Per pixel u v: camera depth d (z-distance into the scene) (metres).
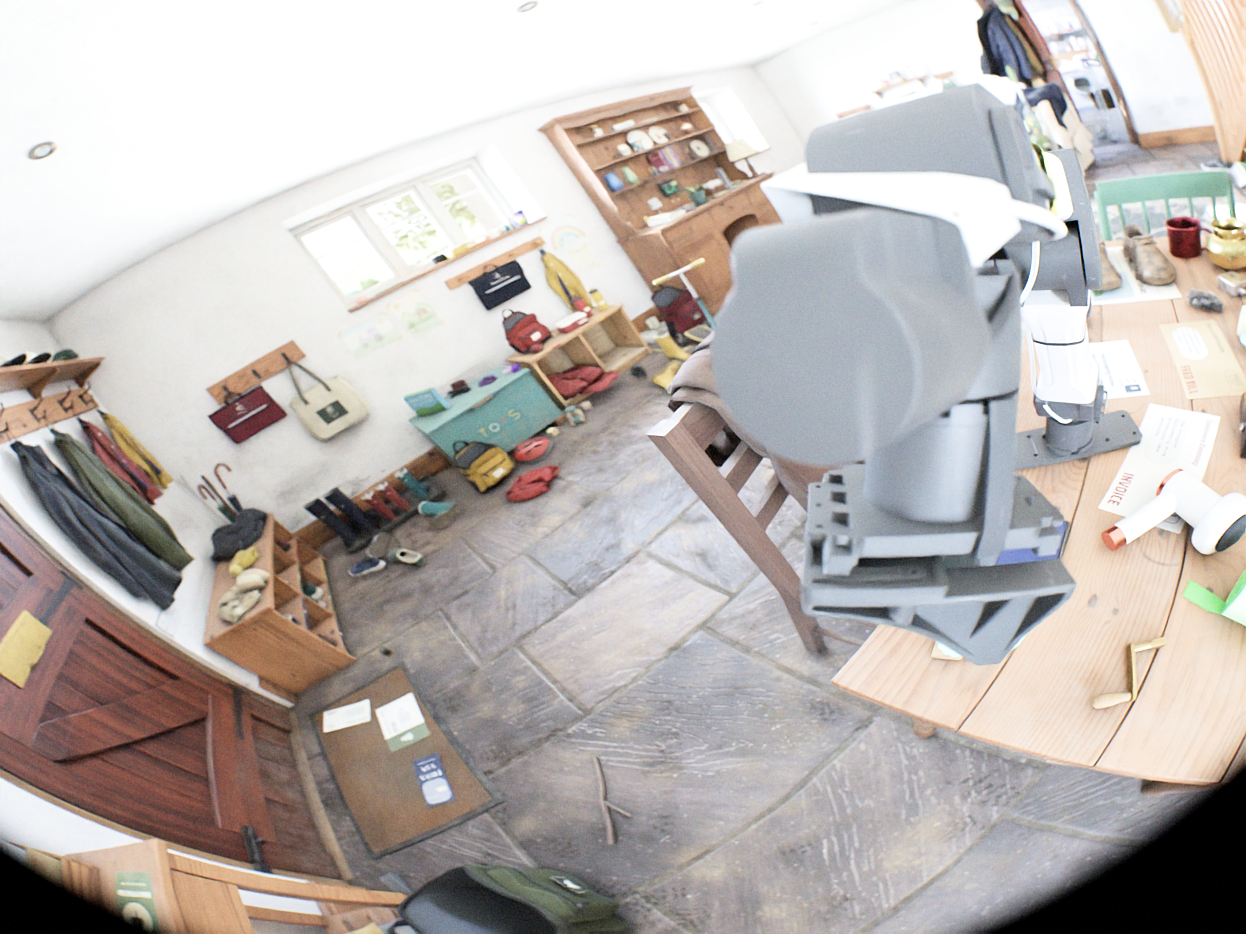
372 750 0.877
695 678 0.907
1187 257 0.457
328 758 0.847
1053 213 0.195
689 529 1.507
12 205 0.794
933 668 0.263
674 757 0.676
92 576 0.904
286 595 1.545
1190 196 0.501
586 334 3.385
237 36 0.833
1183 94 1.480
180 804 0.327
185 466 2.105
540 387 2.722
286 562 1.843
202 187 1.659
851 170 0.140
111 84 0.694
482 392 2.634
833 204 0.154
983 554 0.110
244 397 2.244
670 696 0.875
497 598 1.522
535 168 3.237
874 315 0.084
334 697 1.166
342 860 0.393
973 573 0.115
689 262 3.300
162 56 0.727
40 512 0.896
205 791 0.434
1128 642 0.151
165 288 2.091
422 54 1.515
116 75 0.676
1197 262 0.433
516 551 1.775
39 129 0.636
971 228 0.098
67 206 1.040
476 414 2.528
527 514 2.015
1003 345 0.117
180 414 2.117
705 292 3.359
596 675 1.029
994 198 0.097
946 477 0.126
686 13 2.090
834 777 0.469
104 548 1.034
